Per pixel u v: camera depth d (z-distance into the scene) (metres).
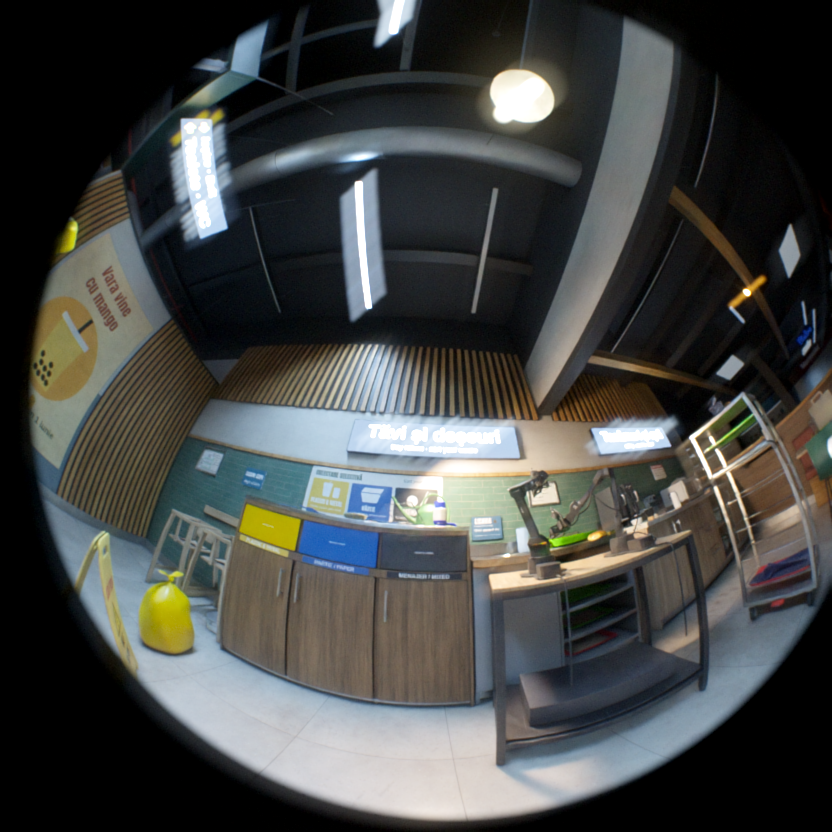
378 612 0.726
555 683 0.348
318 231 2.255
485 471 1.952
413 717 0.305
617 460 2.126
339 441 1.971
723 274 1.326
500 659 0.374
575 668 0.409
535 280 2.556
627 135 0.528
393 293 3.216
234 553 0.703
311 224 2.147
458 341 3.235
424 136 1.042
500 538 1.537
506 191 1.999
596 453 2.175
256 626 0.475
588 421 2.478
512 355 3.164
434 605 0.789
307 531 0.935
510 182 1.895
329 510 1.519
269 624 0.515
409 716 0.309
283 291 2.903
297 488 1.582
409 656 0.585
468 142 1.097
